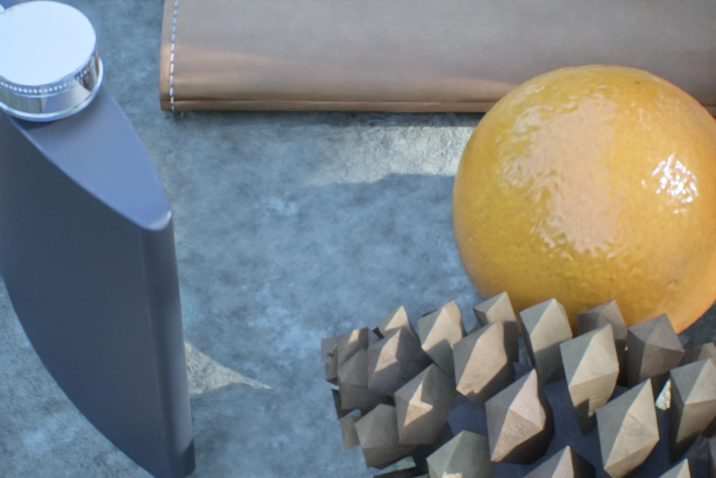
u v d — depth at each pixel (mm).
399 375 414
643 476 395
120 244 372
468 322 484
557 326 404
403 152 521
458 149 523
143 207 364
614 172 422
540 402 389
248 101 517
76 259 395
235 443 459
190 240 500
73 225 383
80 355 434
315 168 517
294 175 515
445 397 404
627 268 423
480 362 396
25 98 368
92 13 554
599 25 524
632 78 442
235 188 512
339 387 425
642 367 397
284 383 471
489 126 446
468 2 529
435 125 528
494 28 522
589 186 421
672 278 428
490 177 436
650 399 379
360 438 410
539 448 393
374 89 514
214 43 517
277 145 522
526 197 427
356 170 517
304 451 458
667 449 396
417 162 519
